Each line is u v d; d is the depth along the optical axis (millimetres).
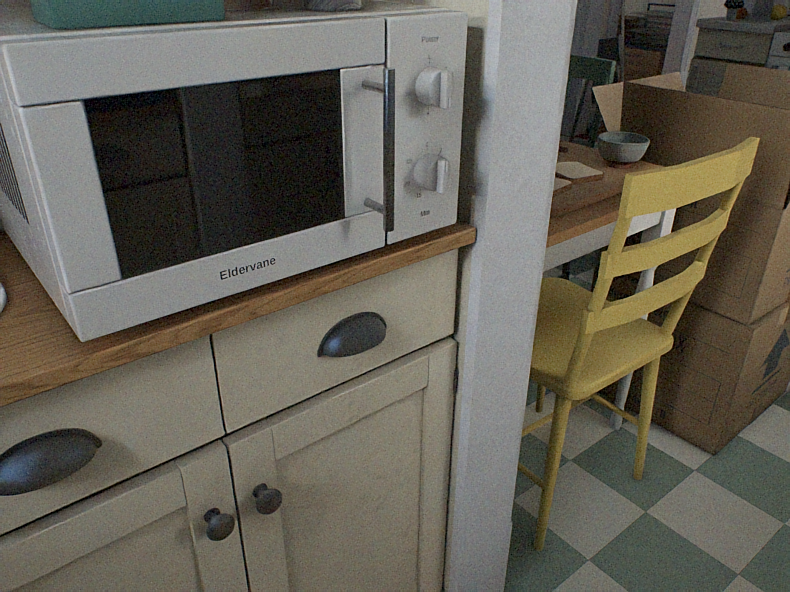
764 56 3049
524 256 905
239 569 824
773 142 1388
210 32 528
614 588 1391
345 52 613
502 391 1004
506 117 775
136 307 577
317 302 737
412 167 722
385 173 649
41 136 479
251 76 564
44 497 614
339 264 733
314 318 744
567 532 1523
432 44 675
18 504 600
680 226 1639
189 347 653
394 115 624
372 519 981
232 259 621
